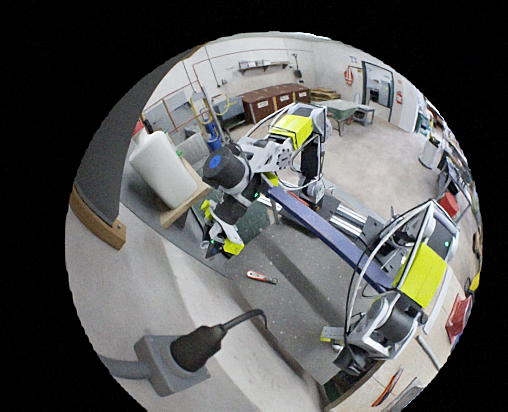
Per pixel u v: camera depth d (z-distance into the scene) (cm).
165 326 16.8
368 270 29.7
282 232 62.6
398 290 15.2
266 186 26.8
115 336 7.3
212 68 163.5
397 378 21.3
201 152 142.7
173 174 33.9
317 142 34.2
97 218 10.8
